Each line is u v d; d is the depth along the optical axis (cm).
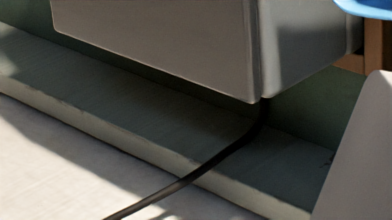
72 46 87.3
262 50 54.6
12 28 93.2
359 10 48.8
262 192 63.5
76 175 72.3
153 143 70.6
